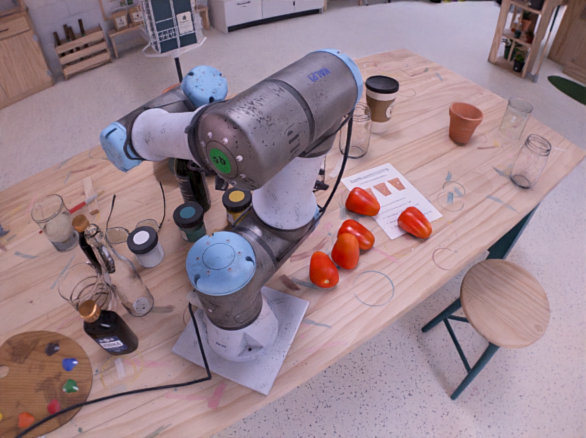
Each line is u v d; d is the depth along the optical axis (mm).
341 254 649
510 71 3107
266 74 2960
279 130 271
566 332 1285
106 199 836
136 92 2872
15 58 2771
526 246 1627
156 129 356
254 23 3927
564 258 1558
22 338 569
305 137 298
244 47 3447
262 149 260
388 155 919
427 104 1106
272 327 556
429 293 658
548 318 882
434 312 1417
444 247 708
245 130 254
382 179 852
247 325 507
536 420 1056
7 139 2542
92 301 481
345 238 636
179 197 831
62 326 597
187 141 307
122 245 734
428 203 793
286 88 287
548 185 833
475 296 954
